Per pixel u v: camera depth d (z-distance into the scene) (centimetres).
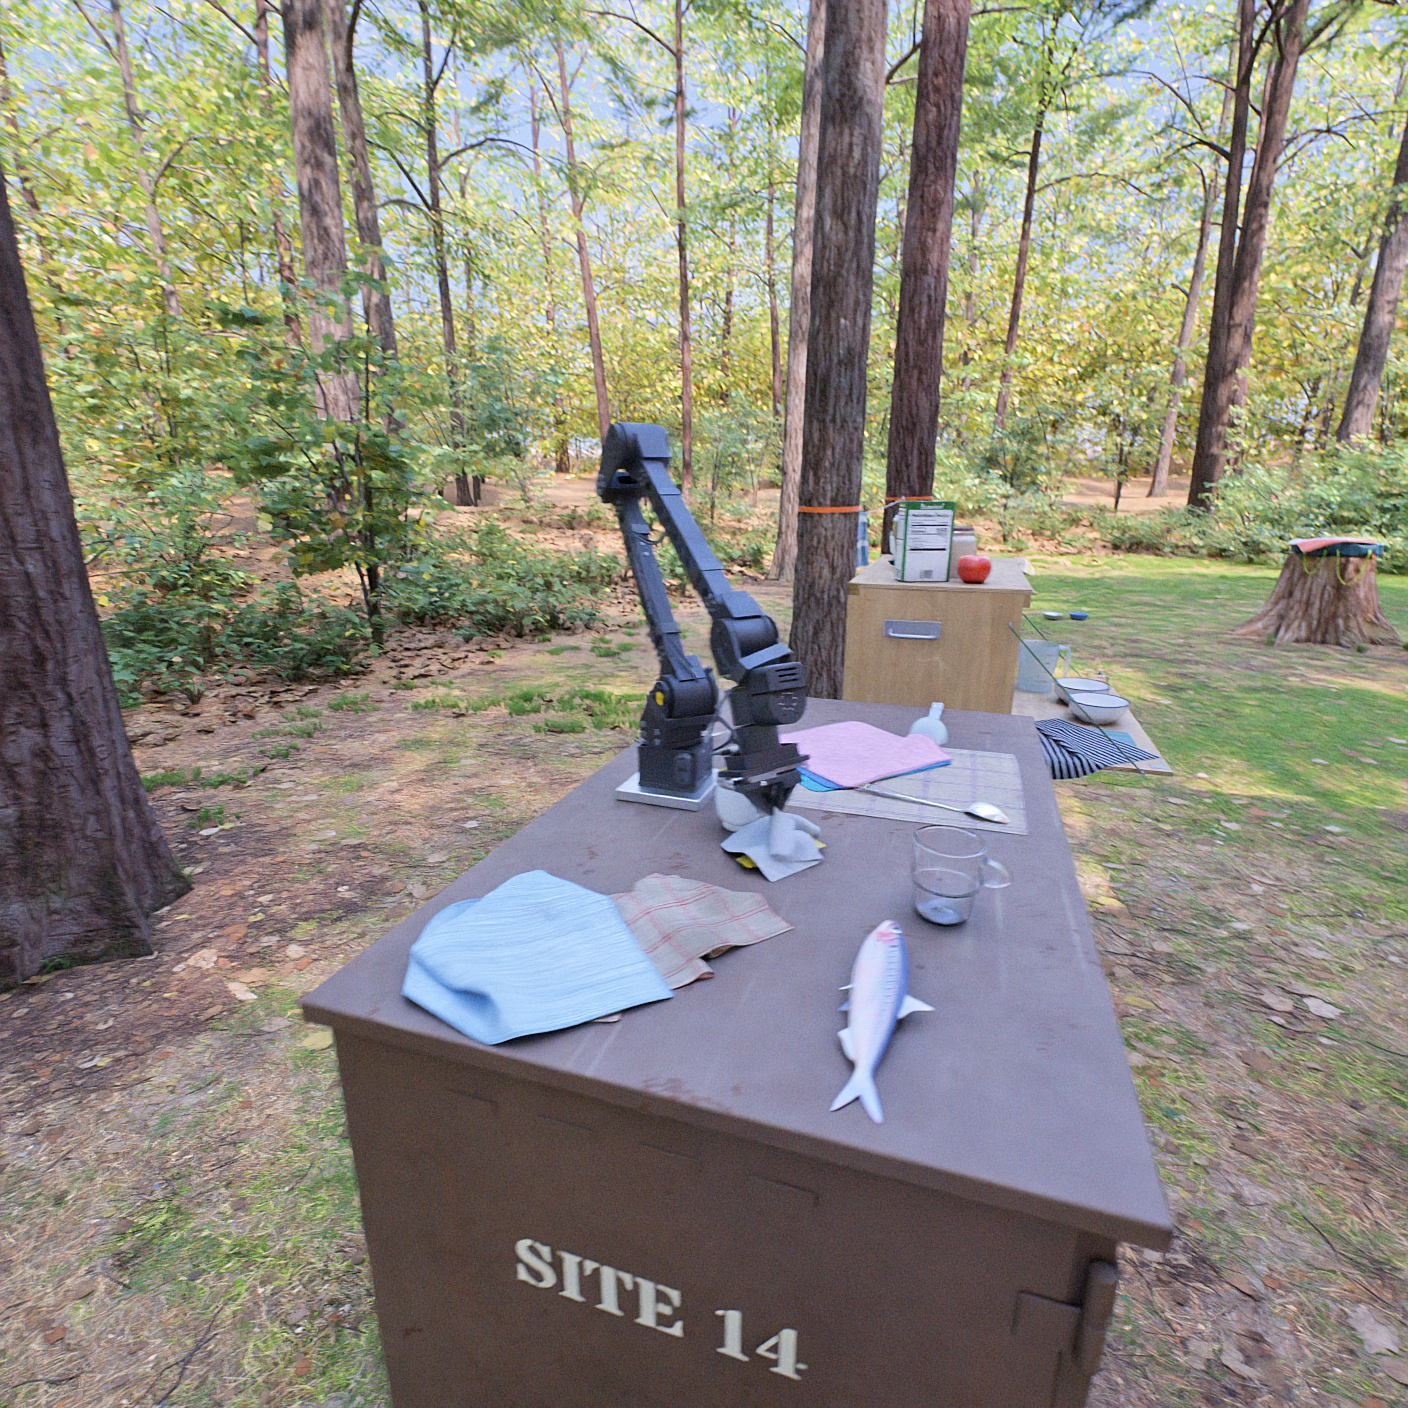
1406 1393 117.0
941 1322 61.4
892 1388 64.9
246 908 251.4
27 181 2659.8
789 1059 66.1
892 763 131.5
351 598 919.2
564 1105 68.5
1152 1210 52.3
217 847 294.0
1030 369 3631.1
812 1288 64.8
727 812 107.7
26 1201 148.7
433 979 75.6
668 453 116.5
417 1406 89.0
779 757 98.5
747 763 96.6
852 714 165.4
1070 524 1784.9
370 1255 84.0
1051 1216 53.7
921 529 181.3
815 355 373.9
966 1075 64.3
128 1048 189.1
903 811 116.0
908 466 671.3
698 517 1729.6
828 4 340.3
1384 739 416.1
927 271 633.6
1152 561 1364.8
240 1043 190.6
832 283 361.7
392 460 564.1
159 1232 142.5
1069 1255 56.1
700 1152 64.8
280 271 2752.6
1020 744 146.2
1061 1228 55.7
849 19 334.3
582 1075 64.6
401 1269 82.9
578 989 73.8
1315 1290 132.1
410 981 74.7
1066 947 82.1
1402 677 549.8
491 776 365.0
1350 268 2598.9
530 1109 70.0
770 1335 67.9
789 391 1032.7
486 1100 71.4
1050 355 4207.0
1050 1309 57.4
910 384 655.6
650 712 118.8
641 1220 69.2
